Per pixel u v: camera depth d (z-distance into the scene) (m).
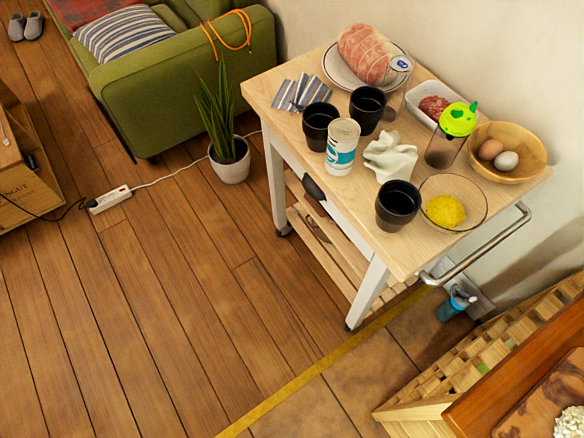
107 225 1.804
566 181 0.915
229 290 1.634
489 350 0.893
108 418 1.395
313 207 1.243
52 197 1.716
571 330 0.644
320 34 1.504
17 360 1.502
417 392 1.106
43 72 2.359
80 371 1.478
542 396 0.578
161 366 1.483
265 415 1.393
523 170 0.840
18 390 1.447
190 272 1.678
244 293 1.637
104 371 1.476
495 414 0.582
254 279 1.657
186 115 1.769
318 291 1.626
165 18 1.903
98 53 1.638
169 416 1.395
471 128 0.740
